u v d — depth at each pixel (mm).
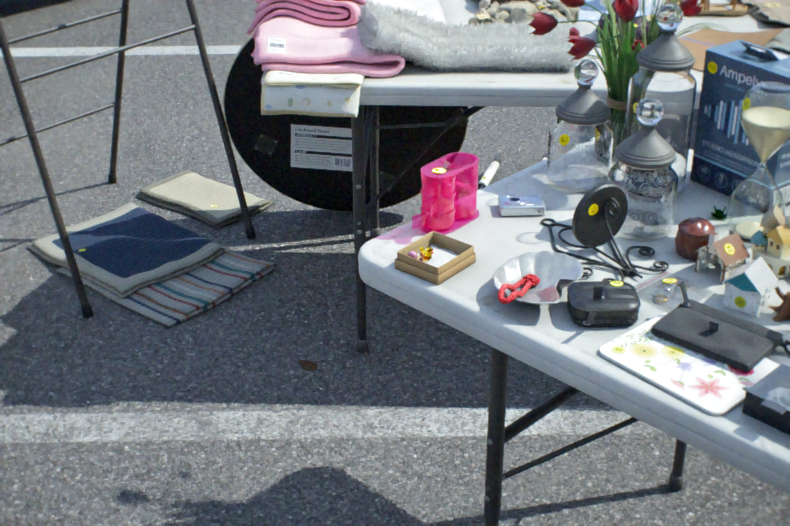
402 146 3623
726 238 1875
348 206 3762
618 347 1702
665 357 1680
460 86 2654
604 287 1794
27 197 3876
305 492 2581
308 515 2516
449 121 3093
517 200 2093
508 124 4408
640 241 2000
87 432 2770
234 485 2602
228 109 3568
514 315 1793
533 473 2636
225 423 2800
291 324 3186
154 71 4925
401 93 2663
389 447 2719
